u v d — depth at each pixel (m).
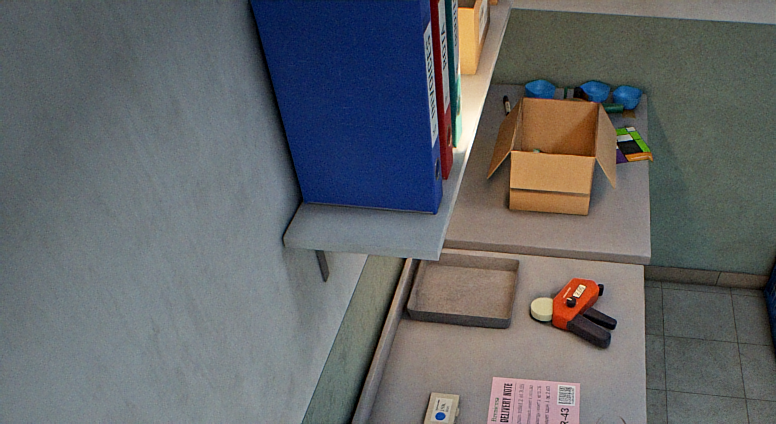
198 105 0.734
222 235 0.815
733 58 2.325
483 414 1.483
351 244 0.969
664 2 2.213
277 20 0.814
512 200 1.944
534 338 1.635
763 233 2.877
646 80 2.420
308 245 0.981
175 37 0.680
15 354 0.520
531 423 1.468
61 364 0.570
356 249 0.976
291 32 0.823
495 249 1.887
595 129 1.954
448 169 1.074
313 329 1.157
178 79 0.693
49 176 0.535
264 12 0.808
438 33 0.897
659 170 2.698
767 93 2.406
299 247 0.986
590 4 2.244
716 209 2.810
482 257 1.764
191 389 0.782
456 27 1.014
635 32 2.296
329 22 0.808
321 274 1.168
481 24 1.324
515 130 1.889
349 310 1.344
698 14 2.229
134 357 0.669
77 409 0.595
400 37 0.812
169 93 0.680
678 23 2.257
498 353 1.602
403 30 0.805
